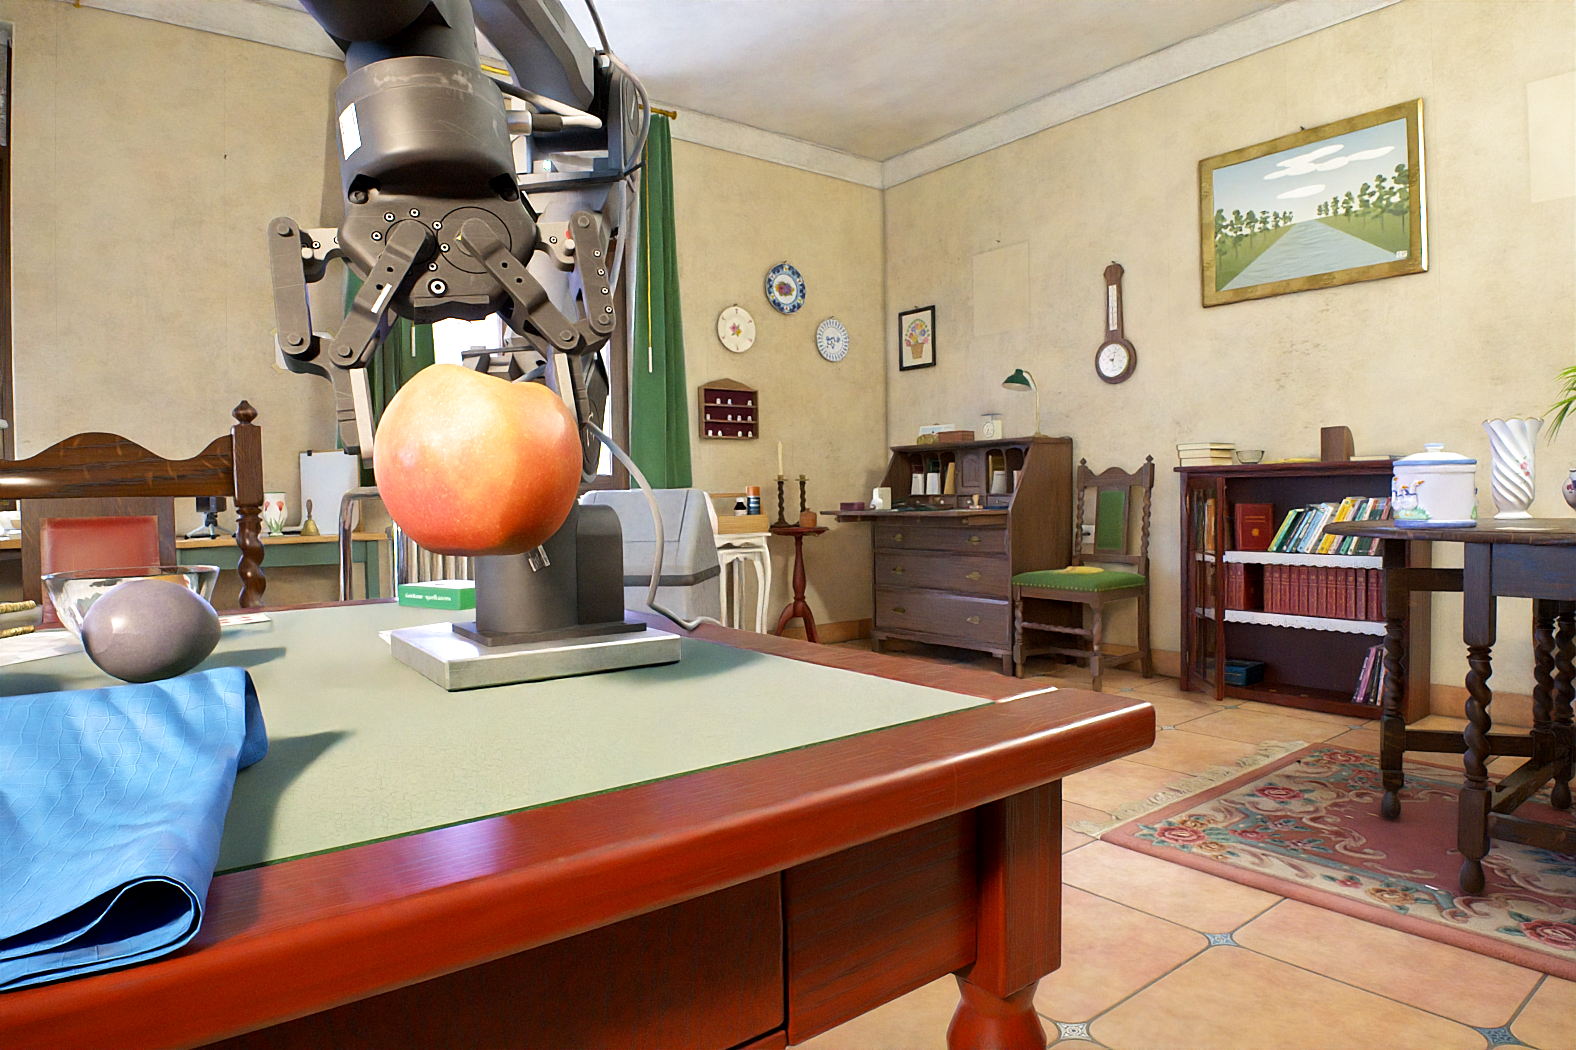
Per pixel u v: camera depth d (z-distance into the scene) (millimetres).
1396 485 1936
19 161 3002
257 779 339
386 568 3776
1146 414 4159
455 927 239
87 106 3116
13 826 267
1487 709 3139
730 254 4783
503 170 406
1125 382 4236
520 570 552
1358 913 1744
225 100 3381
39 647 655
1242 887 1910
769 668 550
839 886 381
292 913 225
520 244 415
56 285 3079
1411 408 3310
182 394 3323
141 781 296
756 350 4892
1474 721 1768
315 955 218
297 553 3138
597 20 629
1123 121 4185
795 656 587
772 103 4453
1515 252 3031
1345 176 3445
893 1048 1383
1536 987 1463
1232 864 1992
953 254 5023
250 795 320
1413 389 3302
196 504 3029
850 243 5279
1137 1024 1425
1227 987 1521
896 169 5259
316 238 388
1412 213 3261
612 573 591
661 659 560
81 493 1152
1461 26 3114
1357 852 2022
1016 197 4678
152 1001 197
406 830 286
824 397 5177
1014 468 4569
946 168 5038
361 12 367
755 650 617
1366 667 3294
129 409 3221
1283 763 2712
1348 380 3479
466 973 285
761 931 355
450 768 353
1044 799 440
